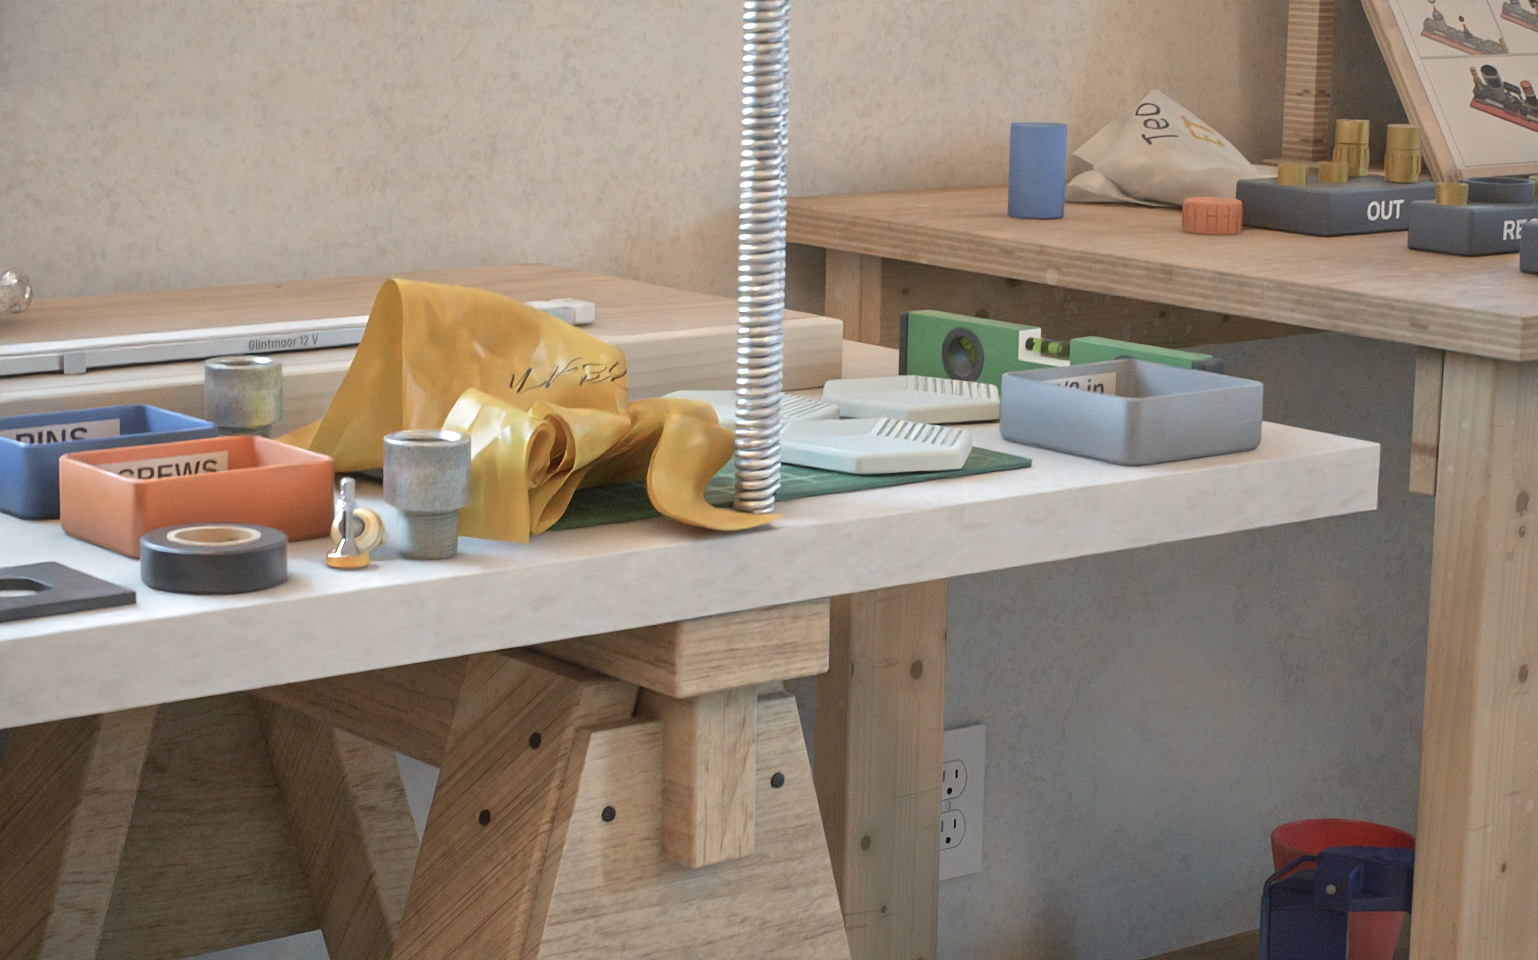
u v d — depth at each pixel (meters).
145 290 2.044
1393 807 2.871
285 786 2.041
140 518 1.442
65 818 1.869
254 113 2.072
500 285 2.054
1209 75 2.592
